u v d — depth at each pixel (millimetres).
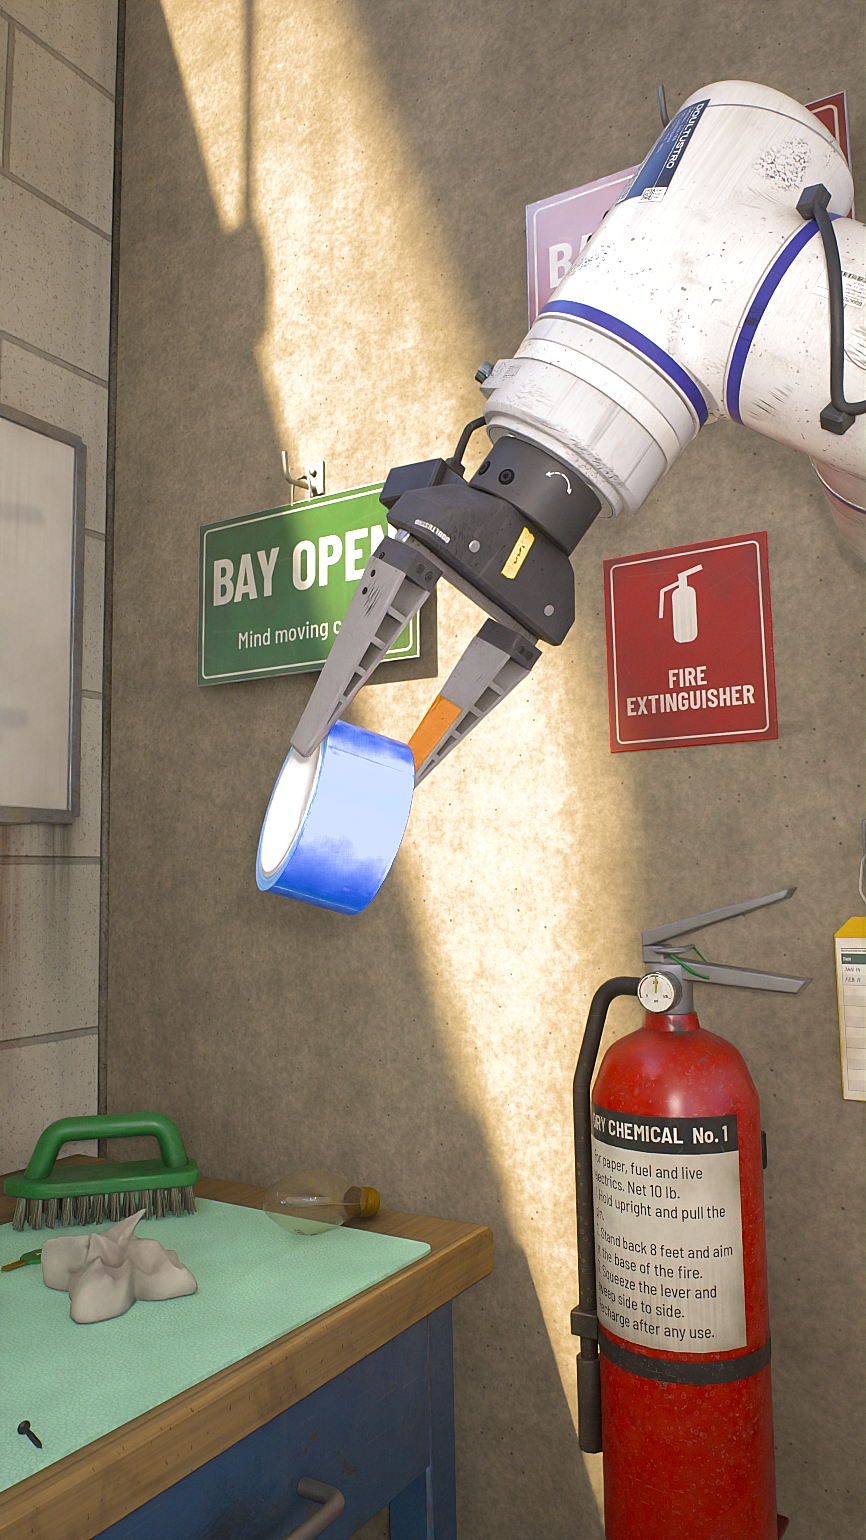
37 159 1288
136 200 1376
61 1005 1230
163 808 1256
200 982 1203
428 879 1055
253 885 1173
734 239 472
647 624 954
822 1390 826
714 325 480
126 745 1298
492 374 534
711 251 475
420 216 1129
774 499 905
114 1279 760
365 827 513
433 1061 1035
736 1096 776
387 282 1145
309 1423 740
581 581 995
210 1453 631
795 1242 846
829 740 865
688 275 481
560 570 537
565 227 1004
